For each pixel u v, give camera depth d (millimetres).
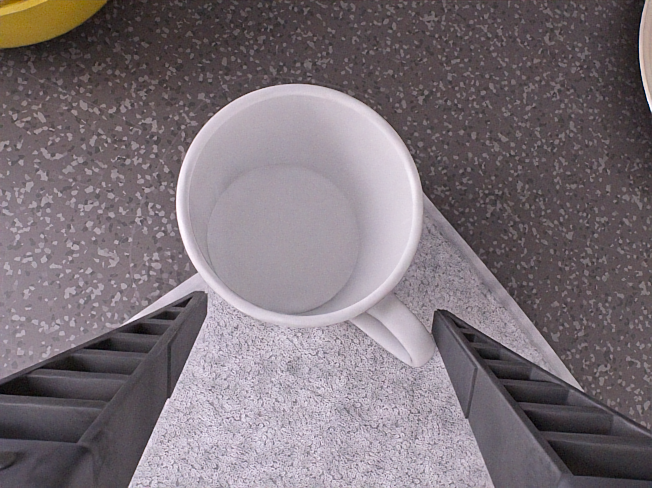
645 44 296
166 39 270
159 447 238
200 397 244
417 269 271
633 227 301
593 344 286
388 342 210
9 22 202
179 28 272
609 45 316
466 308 273
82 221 250
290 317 167
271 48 279
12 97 253
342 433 253
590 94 309
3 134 250
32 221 247
